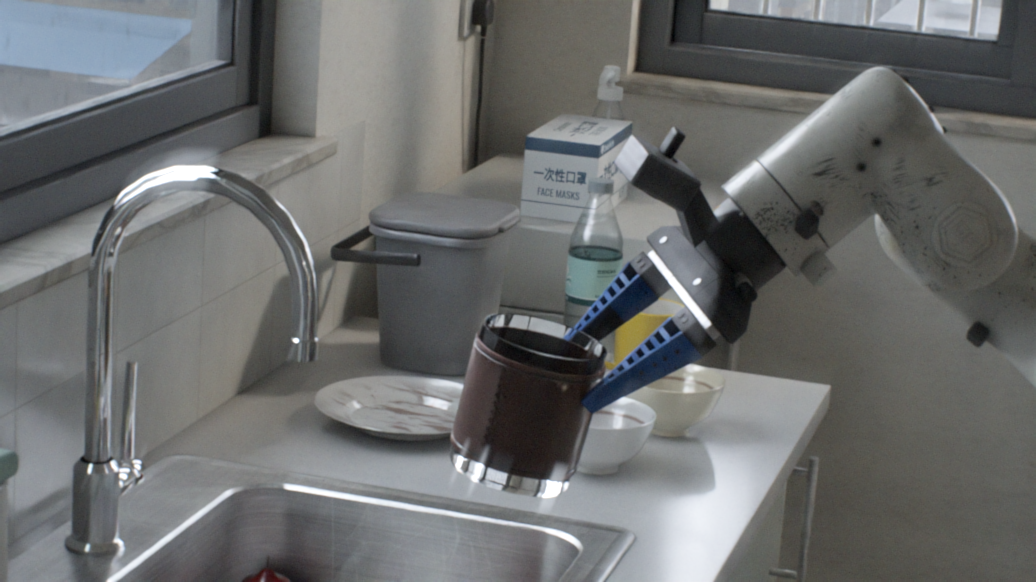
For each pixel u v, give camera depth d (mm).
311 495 2238
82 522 2026
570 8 3266
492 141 3343
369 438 2408
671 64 3299
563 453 1459
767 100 3194
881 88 1443
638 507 2259
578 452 1474
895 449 3274
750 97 3200
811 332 3271
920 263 1440
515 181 3098
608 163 2910
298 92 2655
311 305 1931
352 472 2300
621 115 3279
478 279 2616
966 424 3236
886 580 3321
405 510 2213
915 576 3307
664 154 1446
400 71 2924
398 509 2215
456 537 2202
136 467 2083
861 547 3320
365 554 2231
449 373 2642
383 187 2921
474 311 2628
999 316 1545
